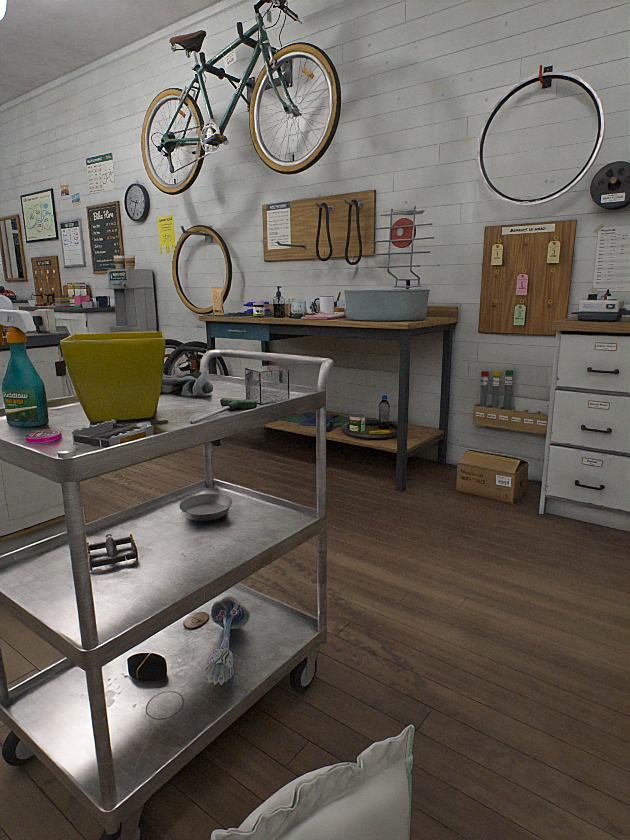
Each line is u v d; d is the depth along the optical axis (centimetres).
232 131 374.5
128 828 96.8
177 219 426.1
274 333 316.1
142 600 100.7
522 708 134.4
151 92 416.2
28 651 157.4
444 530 233.1
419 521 242.3
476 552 213.6
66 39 408.1
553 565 203.0
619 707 134.4
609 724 129.3
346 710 134.3
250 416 105.6
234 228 390.9
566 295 263.5
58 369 216.7
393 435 296.7
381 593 185.6
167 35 393.5
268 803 60.8
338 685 142.8
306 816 61.6
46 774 117.3
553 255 261.6
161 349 102.9
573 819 106.4
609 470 225.7
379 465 319.1
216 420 98.3
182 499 148.9
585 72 242.7
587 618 170.6
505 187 272.8
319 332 291.0
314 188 342.5
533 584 190.3
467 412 308.6
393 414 339.1
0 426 103.2
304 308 308.2
